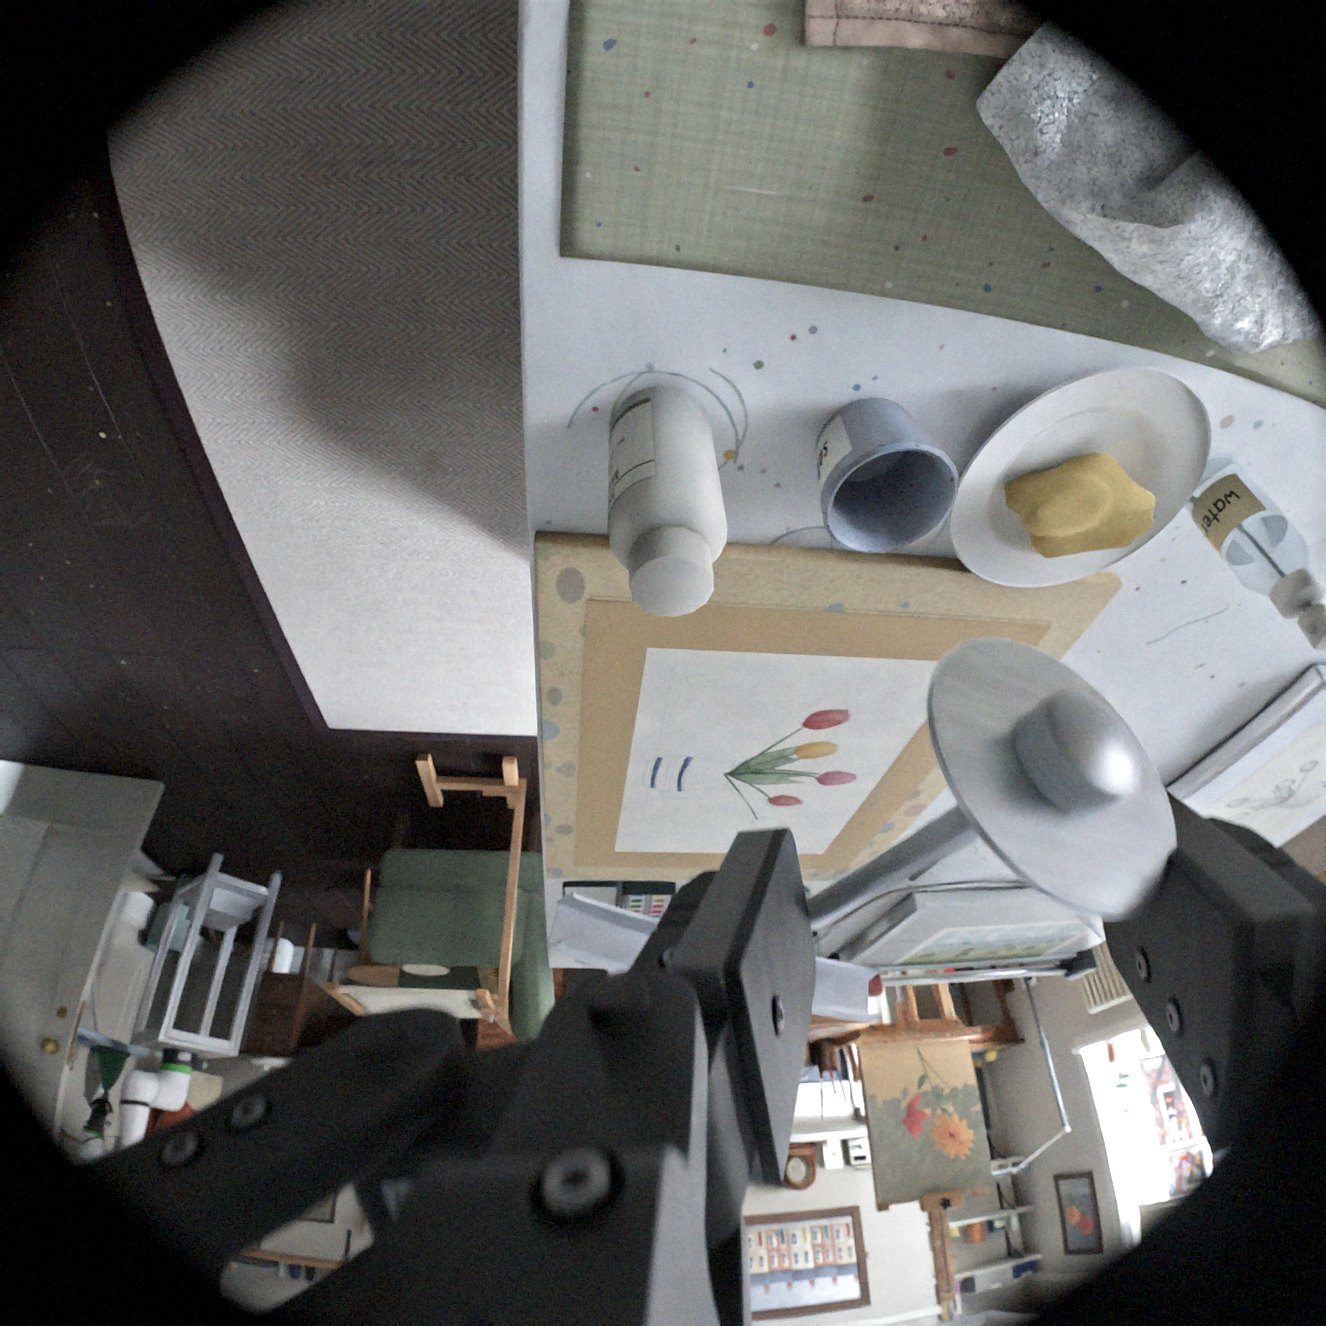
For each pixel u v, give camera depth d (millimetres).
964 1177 2342
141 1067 3308
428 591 1668
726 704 467
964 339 277
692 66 199
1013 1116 3765
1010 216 235
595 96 206
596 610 388
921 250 247
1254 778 584
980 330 273
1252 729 528
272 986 3491
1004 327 272
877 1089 2520
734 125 214
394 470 1385
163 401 1223
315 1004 3699
